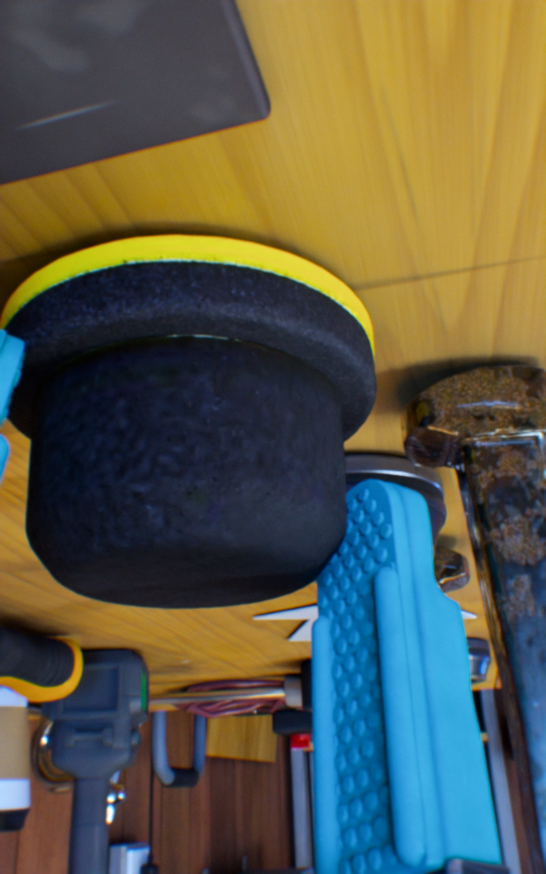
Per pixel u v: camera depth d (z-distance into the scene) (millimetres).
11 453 221
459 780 120
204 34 97
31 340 137
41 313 136
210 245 133
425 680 130
